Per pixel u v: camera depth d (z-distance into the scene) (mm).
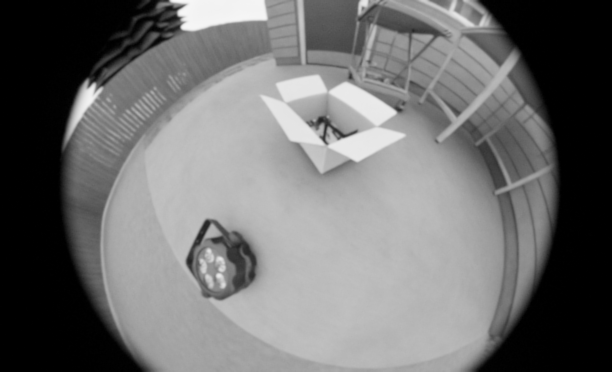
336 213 350
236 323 185
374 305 216
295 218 347
